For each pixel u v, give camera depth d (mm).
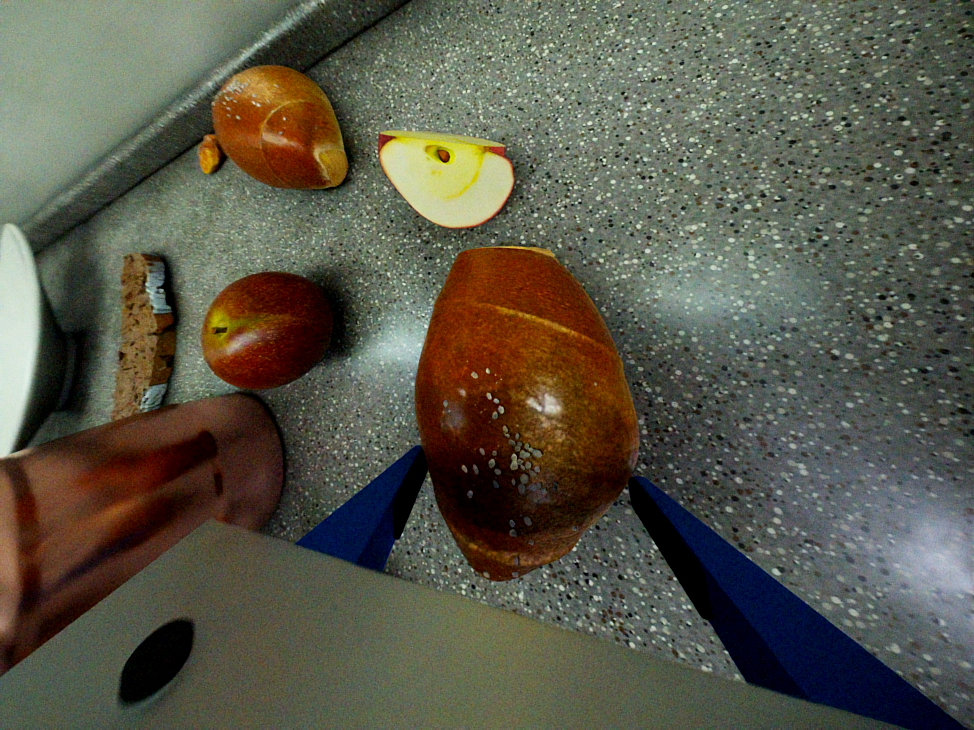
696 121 109
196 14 176
